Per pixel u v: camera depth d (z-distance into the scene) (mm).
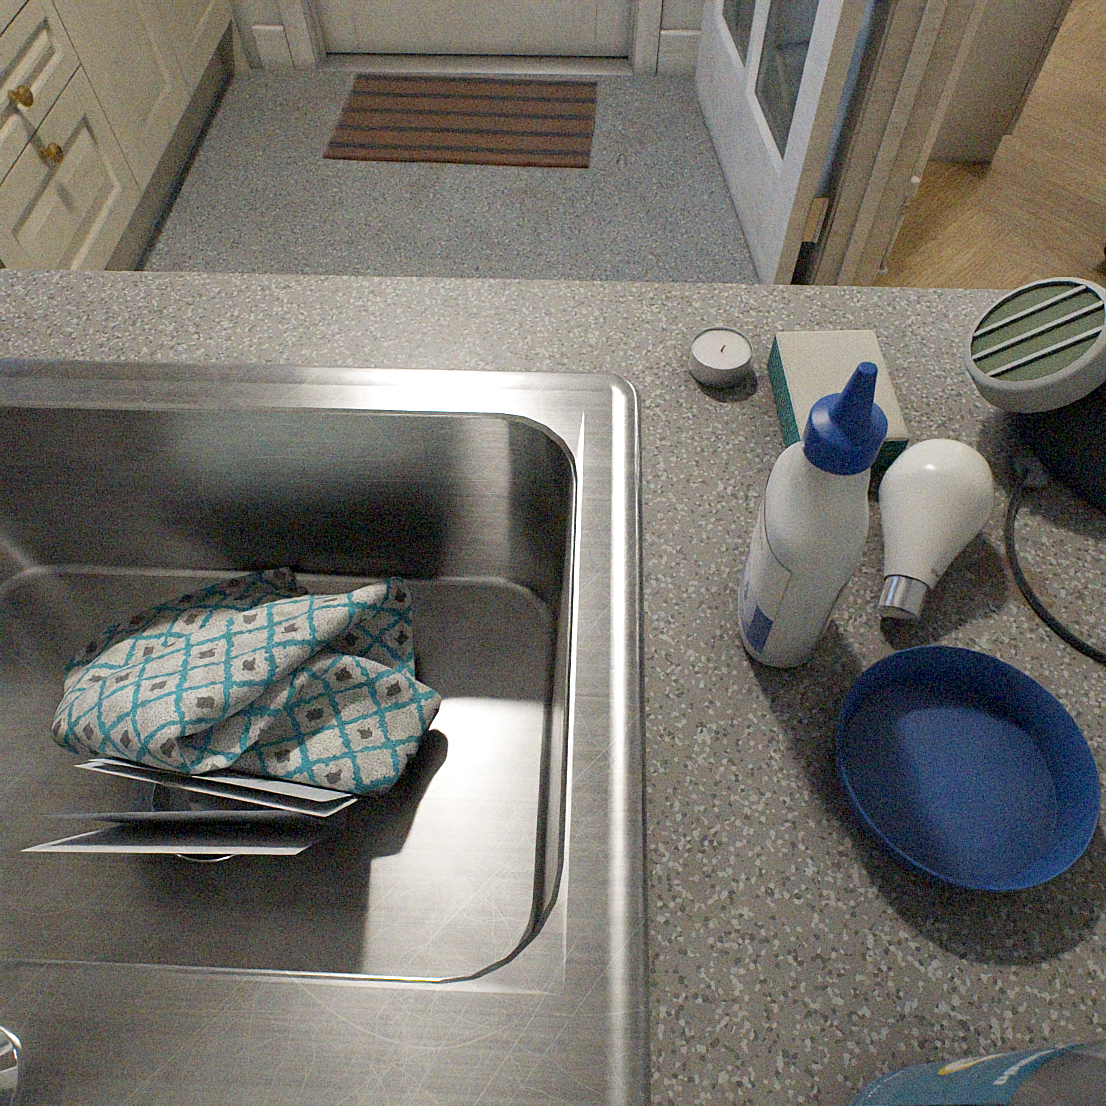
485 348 555
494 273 1983
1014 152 2229
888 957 356
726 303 576
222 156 2247
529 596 649
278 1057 336
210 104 2365
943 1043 339
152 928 523
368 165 2220
